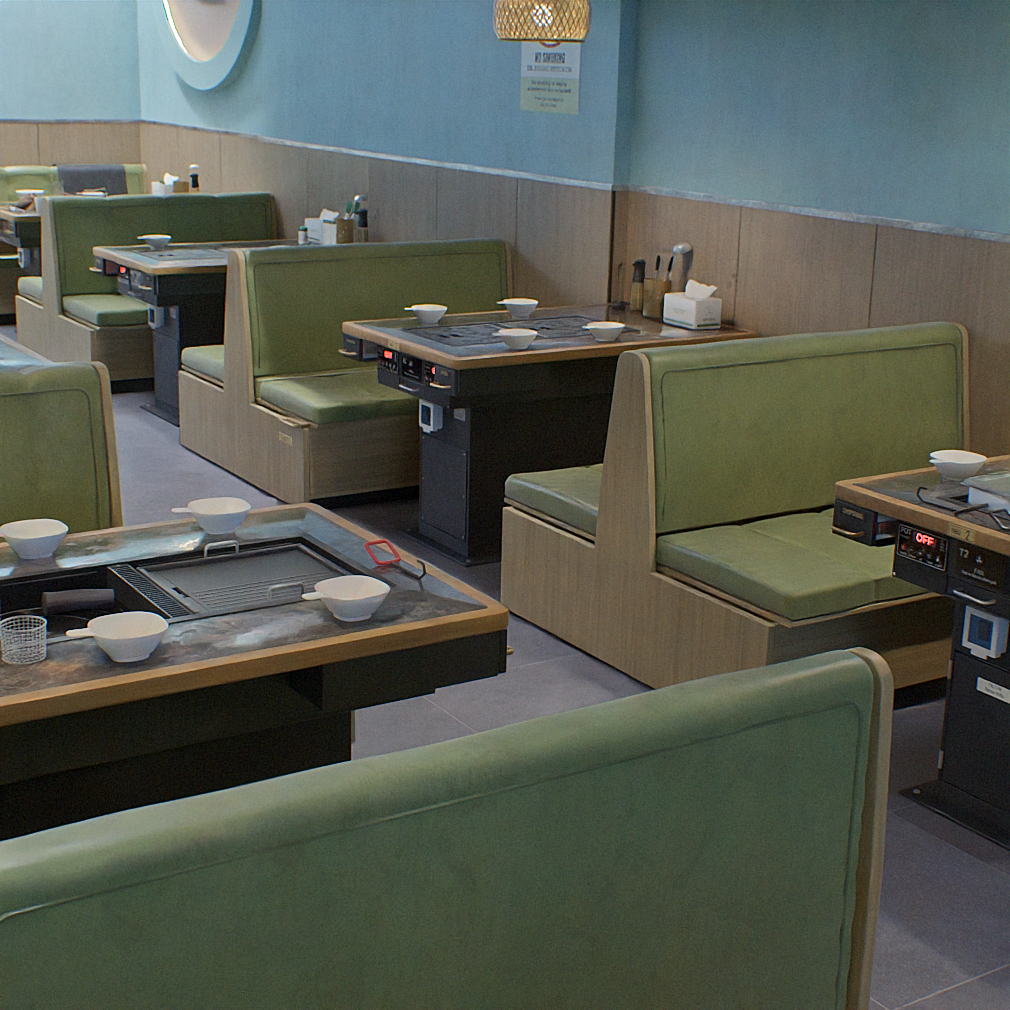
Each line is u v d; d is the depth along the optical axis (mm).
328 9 8104
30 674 2479
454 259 6786
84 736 2608
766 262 5707
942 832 3702
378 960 1914
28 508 3916
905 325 4931
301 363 6478
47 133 10348
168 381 7570
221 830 1762
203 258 7343
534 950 2038
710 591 4253
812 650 4129
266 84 8816
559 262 6641
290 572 3040
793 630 4075
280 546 3166
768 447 4584
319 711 2836
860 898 2364
